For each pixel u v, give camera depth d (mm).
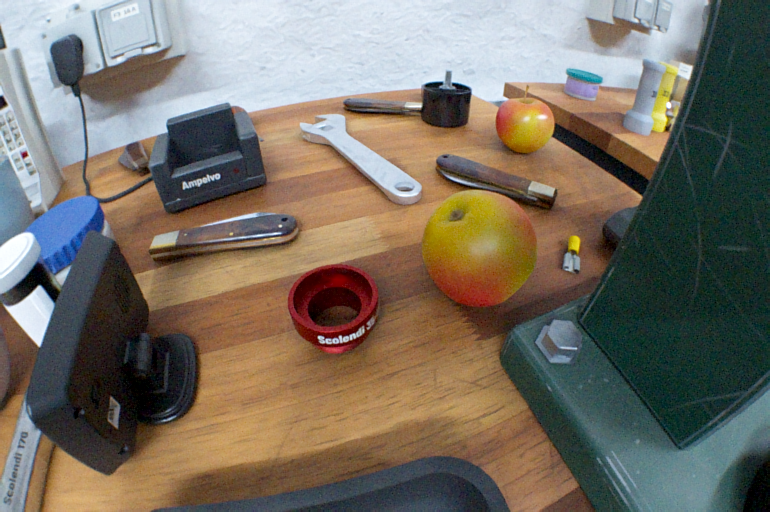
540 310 187
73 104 379
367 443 134
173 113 479
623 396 116
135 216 263
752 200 61
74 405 82
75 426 82
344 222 249
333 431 138
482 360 165
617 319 120
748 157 59
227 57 452
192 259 220
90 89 380
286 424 139
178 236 217
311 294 177
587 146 488
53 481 98
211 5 385
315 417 143
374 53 540
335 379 157
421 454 131
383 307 191
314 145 354
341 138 340
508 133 323
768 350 60
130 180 317
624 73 761
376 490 102
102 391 102
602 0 544
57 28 245
